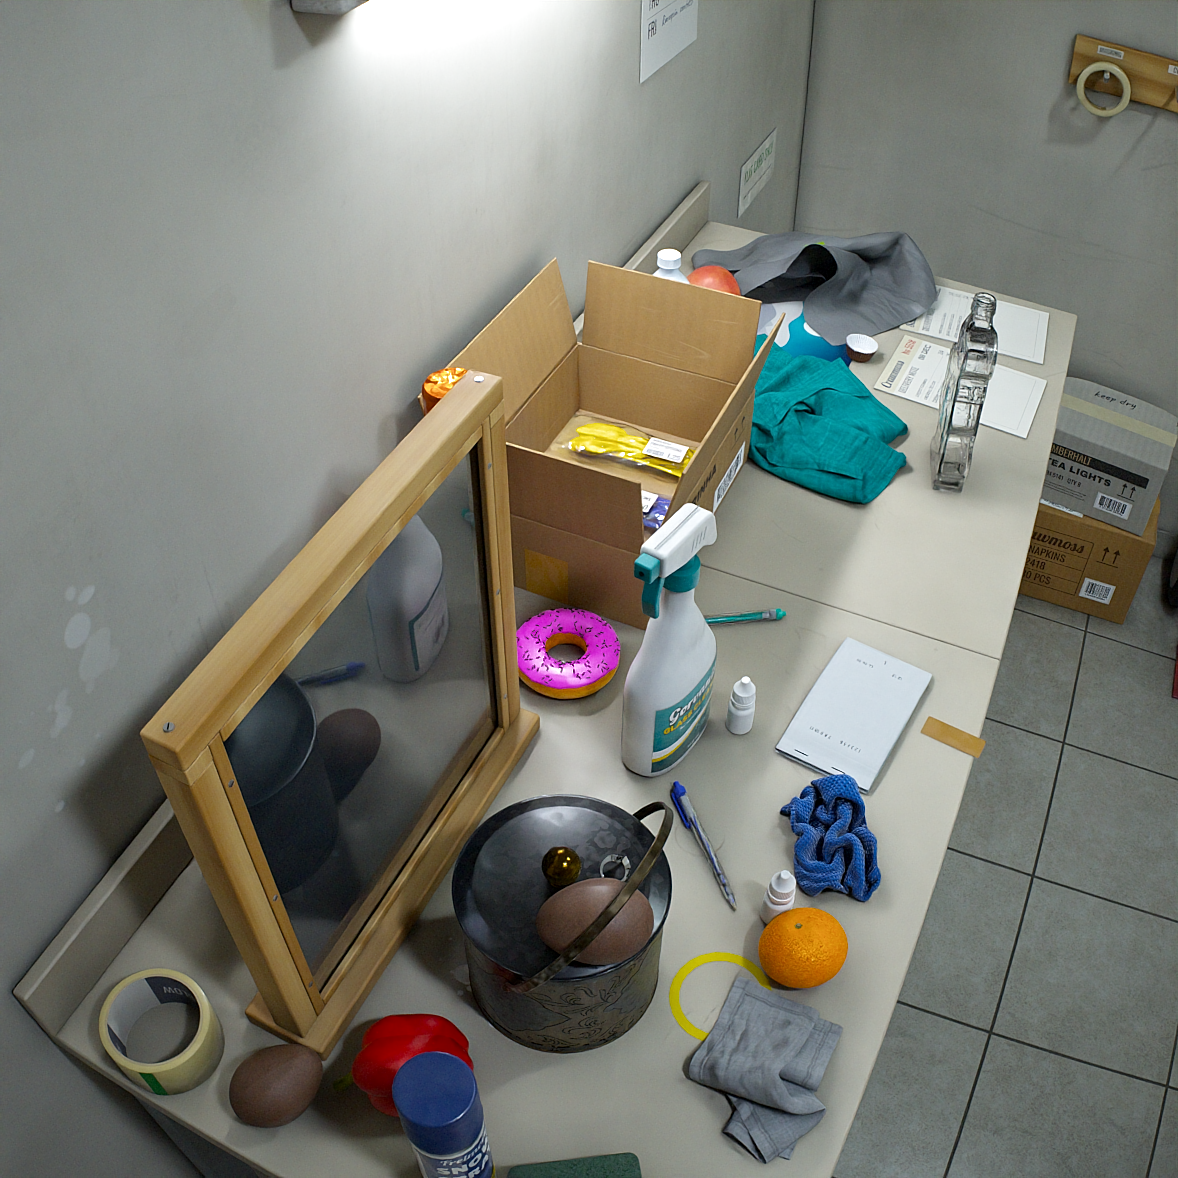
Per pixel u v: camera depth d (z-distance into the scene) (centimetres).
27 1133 88.0
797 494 134.9
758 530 130.5
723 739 109.4
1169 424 224.5
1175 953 182.0
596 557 116.0
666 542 89.6
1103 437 220.9
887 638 118.3
